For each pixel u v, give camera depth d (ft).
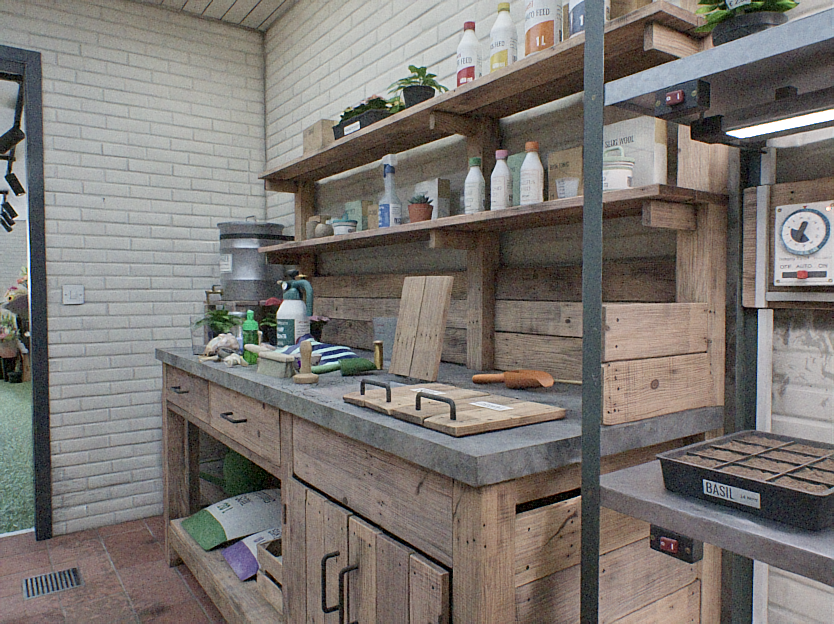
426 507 3.300
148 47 9.818
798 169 3.796
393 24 7.488
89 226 9.412
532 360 5.522
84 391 9.434
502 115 5.761
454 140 6.562
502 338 5.839
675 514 2.706
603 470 3.662
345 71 8.498
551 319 5.326
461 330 6.336
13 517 10.162
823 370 3.707
